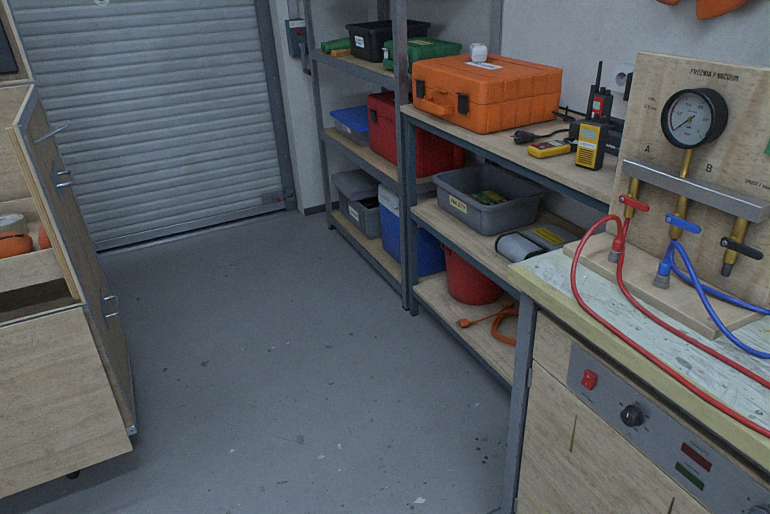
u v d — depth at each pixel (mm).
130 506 1555
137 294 2559
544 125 1594
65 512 1549
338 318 2314
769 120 692
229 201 3152
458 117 1610
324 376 1997
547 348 953
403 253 2203
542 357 973
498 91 1491
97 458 1476
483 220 1772
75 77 2556
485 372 1976
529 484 1134
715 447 684
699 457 708
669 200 853
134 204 2923
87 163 2737
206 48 2754
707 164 781
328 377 1991
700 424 689
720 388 659
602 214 1748
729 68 720
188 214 3078
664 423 748
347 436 1742
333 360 2074
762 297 759
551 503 1074
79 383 1396
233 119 2966
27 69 1524
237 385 1976
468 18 2121
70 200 1582
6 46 1501
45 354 1339
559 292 857
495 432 1729
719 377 676
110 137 2734
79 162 2717
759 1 1181
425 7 2378
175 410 1880
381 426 1773
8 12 1469
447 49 1938
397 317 2301
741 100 716
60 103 2573
